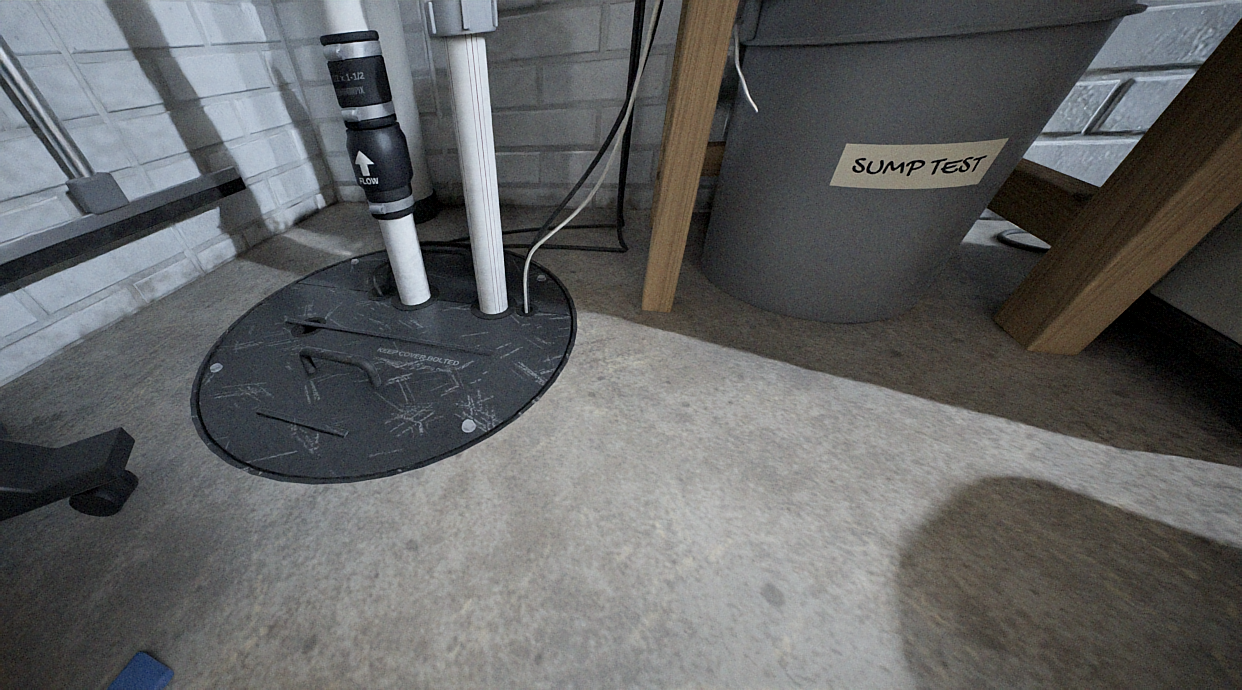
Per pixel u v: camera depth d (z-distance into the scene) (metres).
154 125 0.654
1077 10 0.285
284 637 0.267
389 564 0.299
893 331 0.452
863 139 0.364
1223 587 0.241
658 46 0.654
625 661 0.240
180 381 0.504
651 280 0.502
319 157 0.996
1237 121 0.283
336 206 1.045
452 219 0.883
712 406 0.390
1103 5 0.285
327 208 1.039
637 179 0.783
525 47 0.714
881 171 0.370
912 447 0.335
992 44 0.301
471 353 0.497
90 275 0.602
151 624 0.281
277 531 0.329
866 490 0.309
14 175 0.516
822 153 0.389
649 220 0.774
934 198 0.372
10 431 0.459
